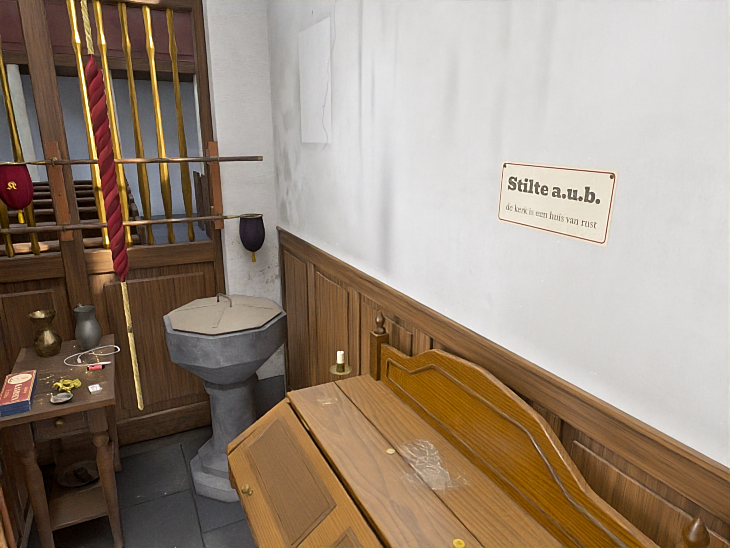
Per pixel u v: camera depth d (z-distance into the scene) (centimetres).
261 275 284.5
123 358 273.2
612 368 92.2
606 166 88.1
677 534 85.9
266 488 131.0
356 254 188.7
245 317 226.1
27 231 220.5
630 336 88.0
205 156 264.5
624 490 94.6
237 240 273.0
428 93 133.8
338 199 197.7
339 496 115.8
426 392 141.8
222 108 252.3
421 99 137.1
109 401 190.0
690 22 72.7
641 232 83.7
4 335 225.5
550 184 99.9
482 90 114.5
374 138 164.4
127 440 284.7
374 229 172.6
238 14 244.6
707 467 77.8
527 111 103.1
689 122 74.6
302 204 237.5
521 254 109.8
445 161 130.7
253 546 215.5
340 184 194.1
